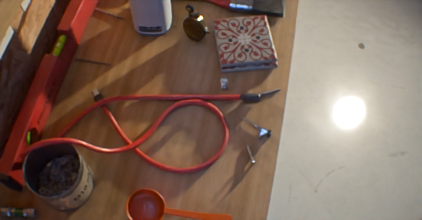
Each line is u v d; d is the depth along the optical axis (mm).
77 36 689
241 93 663
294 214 1479
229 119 643
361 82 1720
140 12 657
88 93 662
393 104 1675
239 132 634
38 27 649
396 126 1631
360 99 1684
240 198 590
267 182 600
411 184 1523
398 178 1535
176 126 638
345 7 1898
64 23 659
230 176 604
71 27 658
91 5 718
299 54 1776
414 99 1687
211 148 623
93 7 729
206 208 583
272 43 686
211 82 671
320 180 1534
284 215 1478
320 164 1562
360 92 1699
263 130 627
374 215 1473
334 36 1822
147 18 669
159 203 580
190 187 596
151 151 620
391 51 1793
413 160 1566
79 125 637
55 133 631
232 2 723
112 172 605
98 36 710
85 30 716
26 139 581
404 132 1620
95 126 637
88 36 710
